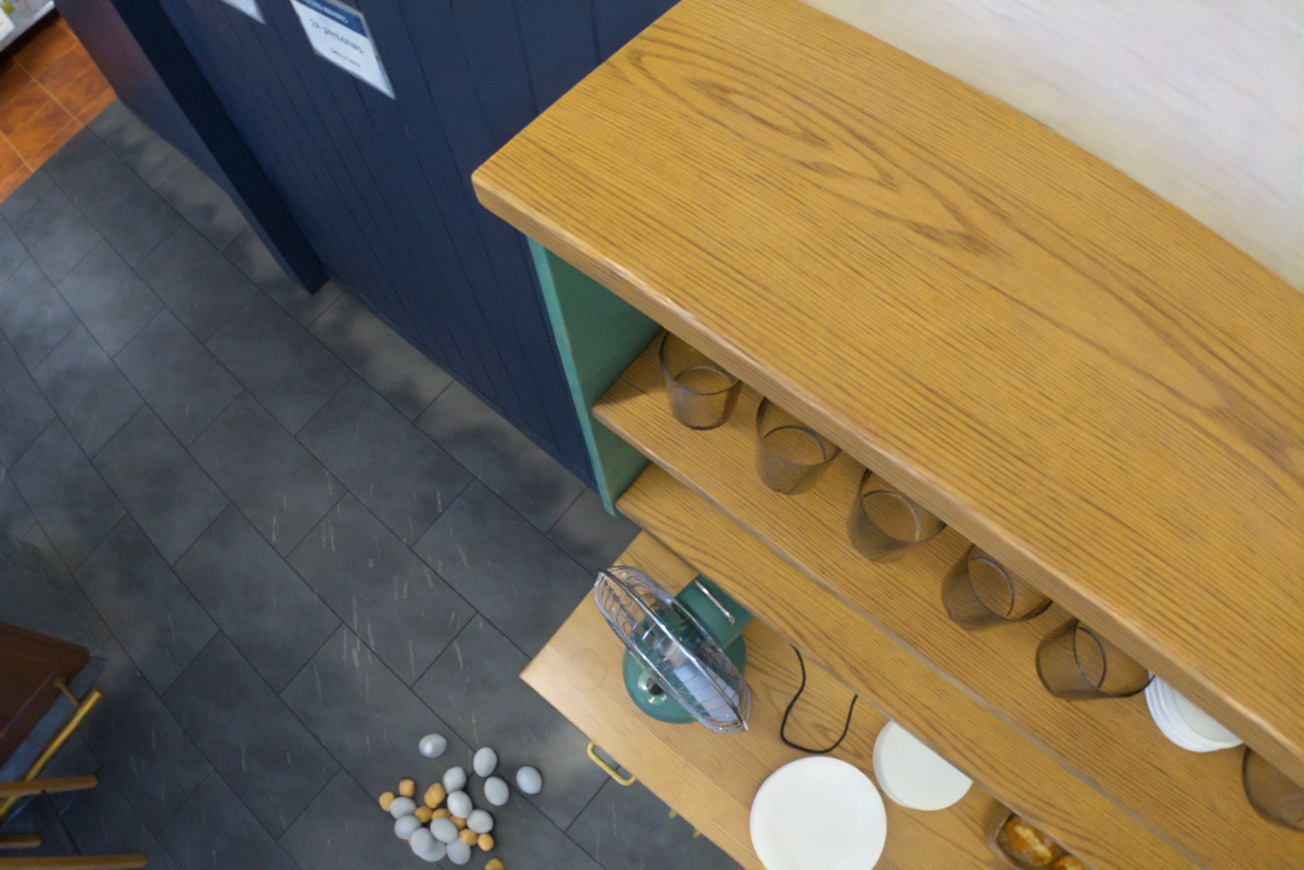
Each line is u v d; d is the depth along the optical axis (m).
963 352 0.398
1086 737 0.610
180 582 2.318
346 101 1.324
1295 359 0.387
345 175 1.676
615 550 2.305
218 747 2.100
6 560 2.081
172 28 1.717
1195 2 0.358
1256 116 0.379
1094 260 0.419
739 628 1.030
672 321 0.430
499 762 2.068
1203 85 0.391
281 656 2.211
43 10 3.501
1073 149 0.455
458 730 2.108
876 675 0.919
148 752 2.094
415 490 2.413
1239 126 0.392
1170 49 0.390
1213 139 0.411
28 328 2.786
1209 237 0.424
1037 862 1.085
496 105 0.979
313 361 2.629
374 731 2.113
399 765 2.072
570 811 2.007
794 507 0.711
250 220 2.435
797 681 1.271
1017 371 0.392
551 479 2.407
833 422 0.391
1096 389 0.386
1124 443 0.372
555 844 1.972
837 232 0.433
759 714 1.253
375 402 2.549
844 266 0.424
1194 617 0.333
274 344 2.669
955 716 0.892
